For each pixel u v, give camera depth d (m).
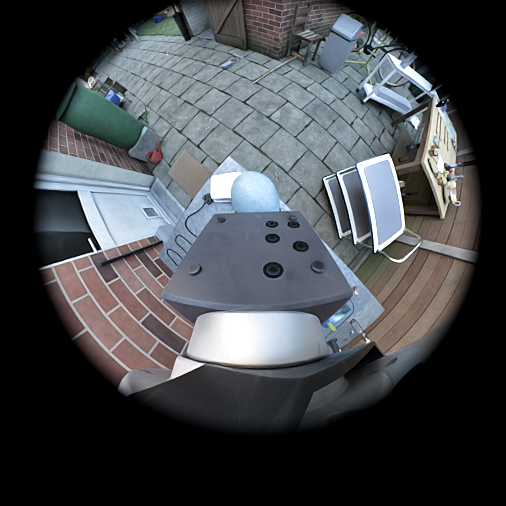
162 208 1.361
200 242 0.061
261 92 1.231
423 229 0.651
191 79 1.220
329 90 1.191
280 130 1.270
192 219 0.548
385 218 0.661
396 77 1.031
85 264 0.214
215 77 1.216
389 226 0.664
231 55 1.167
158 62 1.167
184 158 1.308
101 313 0.168
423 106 0.549
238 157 1.305
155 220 1.105
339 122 1.232
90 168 0.502
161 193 1.351
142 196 1.167
